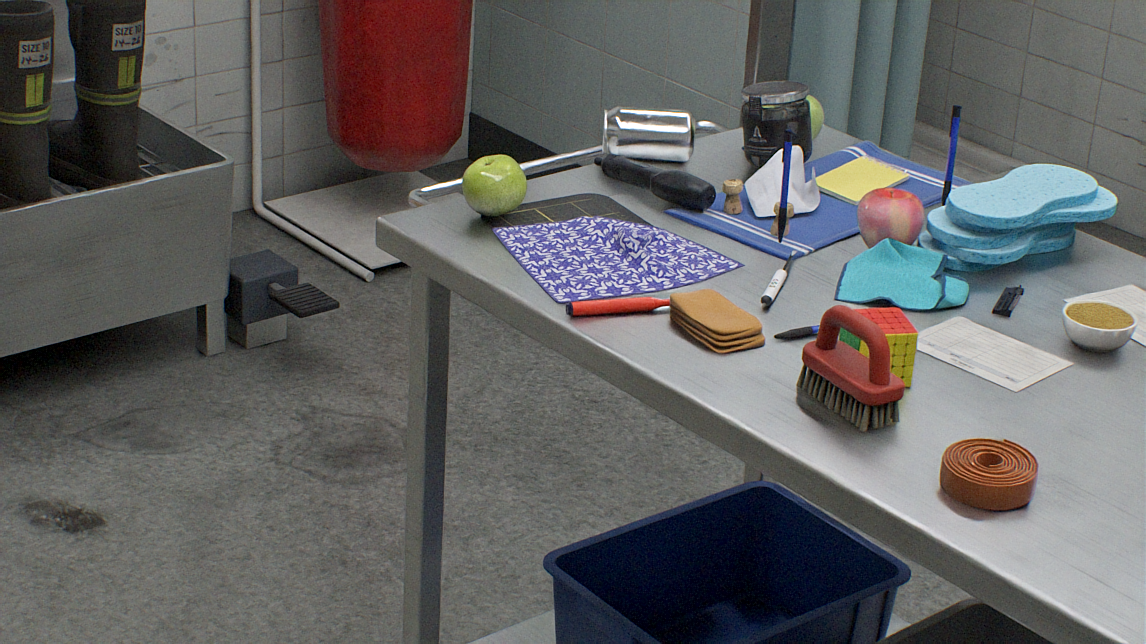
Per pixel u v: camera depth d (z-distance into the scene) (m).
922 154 5.244
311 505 3.619
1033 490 1.963
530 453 3.827
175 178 3.874
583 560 2.744
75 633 3.236
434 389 2.568
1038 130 5.076
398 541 3.529
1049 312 2.354
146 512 3.569
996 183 2.495
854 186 2.641
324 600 3.356
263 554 3.470
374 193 4.830
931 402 2.138
